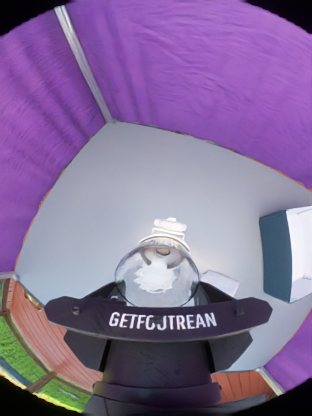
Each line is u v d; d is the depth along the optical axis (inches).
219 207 21.33
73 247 21.06
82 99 19.38
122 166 24.78
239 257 18.80
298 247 17.80
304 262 16.66
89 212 22.65
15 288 43.11
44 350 30.04
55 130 19.08
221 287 17.09
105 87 19.51
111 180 24.09
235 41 5.24
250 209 20.81
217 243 19.76
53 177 24.37
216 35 5.22
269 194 21.25
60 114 17.94
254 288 16.94
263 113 13.65
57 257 20.67
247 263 18.37
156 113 23.31
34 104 12.44
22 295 42.01
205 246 19.79
